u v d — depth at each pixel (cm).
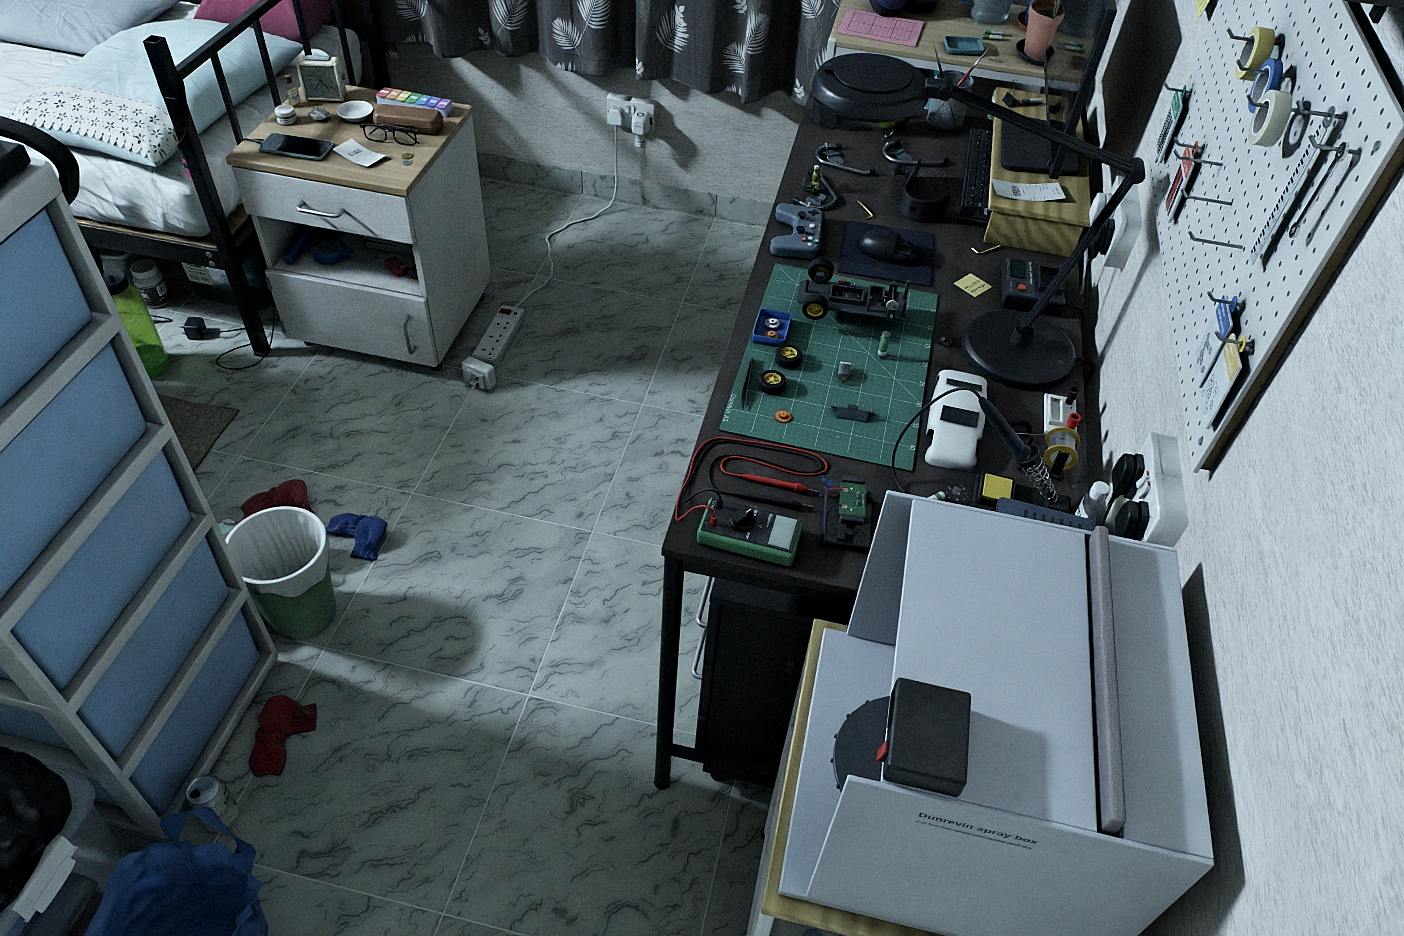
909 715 92.0
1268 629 92.7
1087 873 93.3
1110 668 97.5
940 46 228.7
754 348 169.4
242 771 192.3
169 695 173.0
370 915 176.0
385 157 232.9
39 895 146.4
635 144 305.6
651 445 256.1
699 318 291.2
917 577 106.4
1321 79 100.3
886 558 122.4
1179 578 108.3
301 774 192.6
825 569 139.2
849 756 122.0
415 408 260.4
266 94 265.4
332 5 288.8
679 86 297.7
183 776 184.0
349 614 217.3
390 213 230.4
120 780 163.7
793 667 159.5
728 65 283.5
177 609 171.6
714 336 286.2
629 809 191.4
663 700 170.1
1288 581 90.8
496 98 313.9
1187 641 102.9
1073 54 180.1
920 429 158.9
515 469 248.1
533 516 238.3
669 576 144.5
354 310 255.2
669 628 154.0
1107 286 177.7
